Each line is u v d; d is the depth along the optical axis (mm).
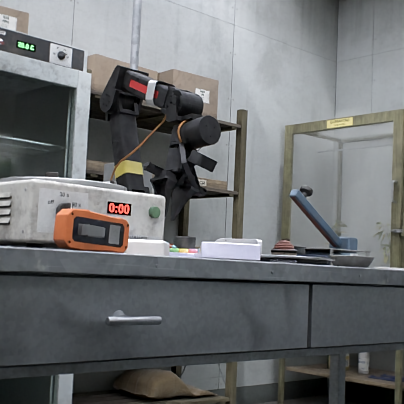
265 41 5037
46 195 1267
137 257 1145
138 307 1166
